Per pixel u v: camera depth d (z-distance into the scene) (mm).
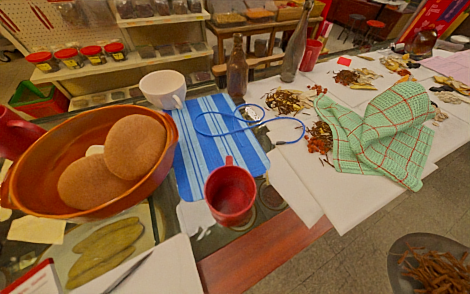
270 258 266
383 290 970
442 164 1575
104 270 385
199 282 230
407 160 402
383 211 1262
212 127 439
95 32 1430
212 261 260
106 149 245
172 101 430
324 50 2540
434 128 485
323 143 401
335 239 1125
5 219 430
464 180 1476
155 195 676
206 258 262
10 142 317
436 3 668
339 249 1089
